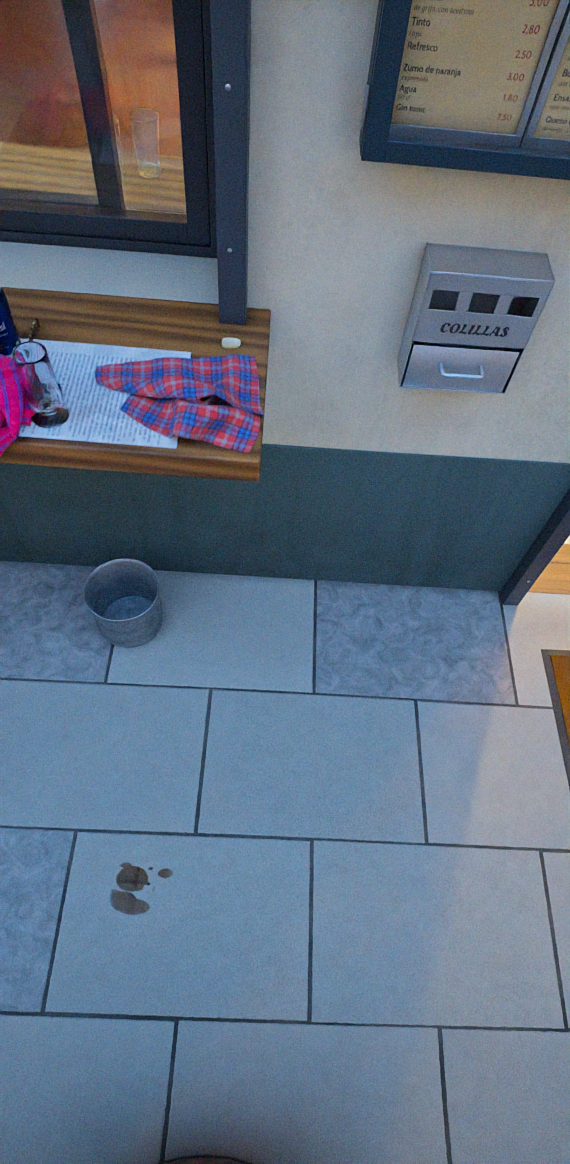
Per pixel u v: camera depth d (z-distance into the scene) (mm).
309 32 948
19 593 2090
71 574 2138
